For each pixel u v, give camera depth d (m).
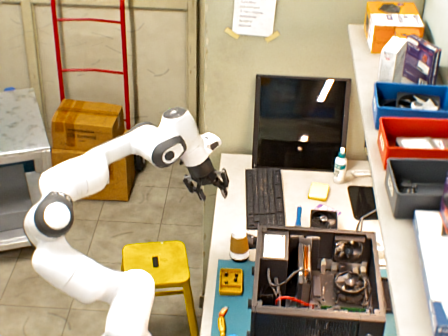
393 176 1.956
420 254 1.804
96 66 4.535
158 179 4.582
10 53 4.530
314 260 2.596
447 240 1.814
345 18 2.929
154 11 4.333
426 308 1.684
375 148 2.202
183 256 3.312
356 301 2.493
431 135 2.213
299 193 3.021
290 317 2.225
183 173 4.636
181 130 2.334
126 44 4.195
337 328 2.263
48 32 4.444
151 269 3.242
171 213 4.317
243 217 2.893
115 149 2.360
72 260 2.133
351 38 2.795
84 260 2.156
